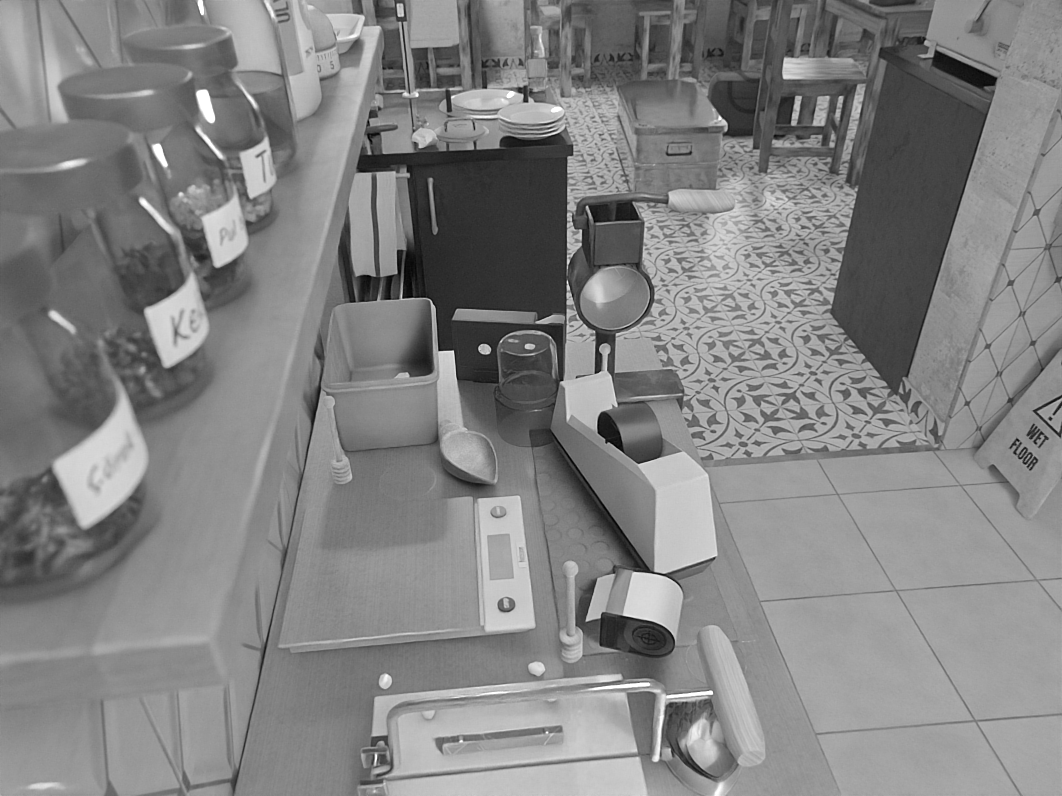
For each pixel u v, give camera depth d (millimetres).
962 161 2117
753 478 2222
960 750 1576
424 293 2249
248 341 335
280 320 349
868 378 2604
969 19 2120
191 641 214
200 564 234
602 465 807
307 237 419
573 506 857
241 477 265
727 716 551
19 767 354
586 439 833
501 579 753
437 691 658
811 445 2334
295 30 553
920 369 2376
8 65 384
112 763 436
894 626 1813
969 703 1657
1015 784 1522
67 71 440
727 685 566
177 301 279
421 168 2031
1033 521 2071
